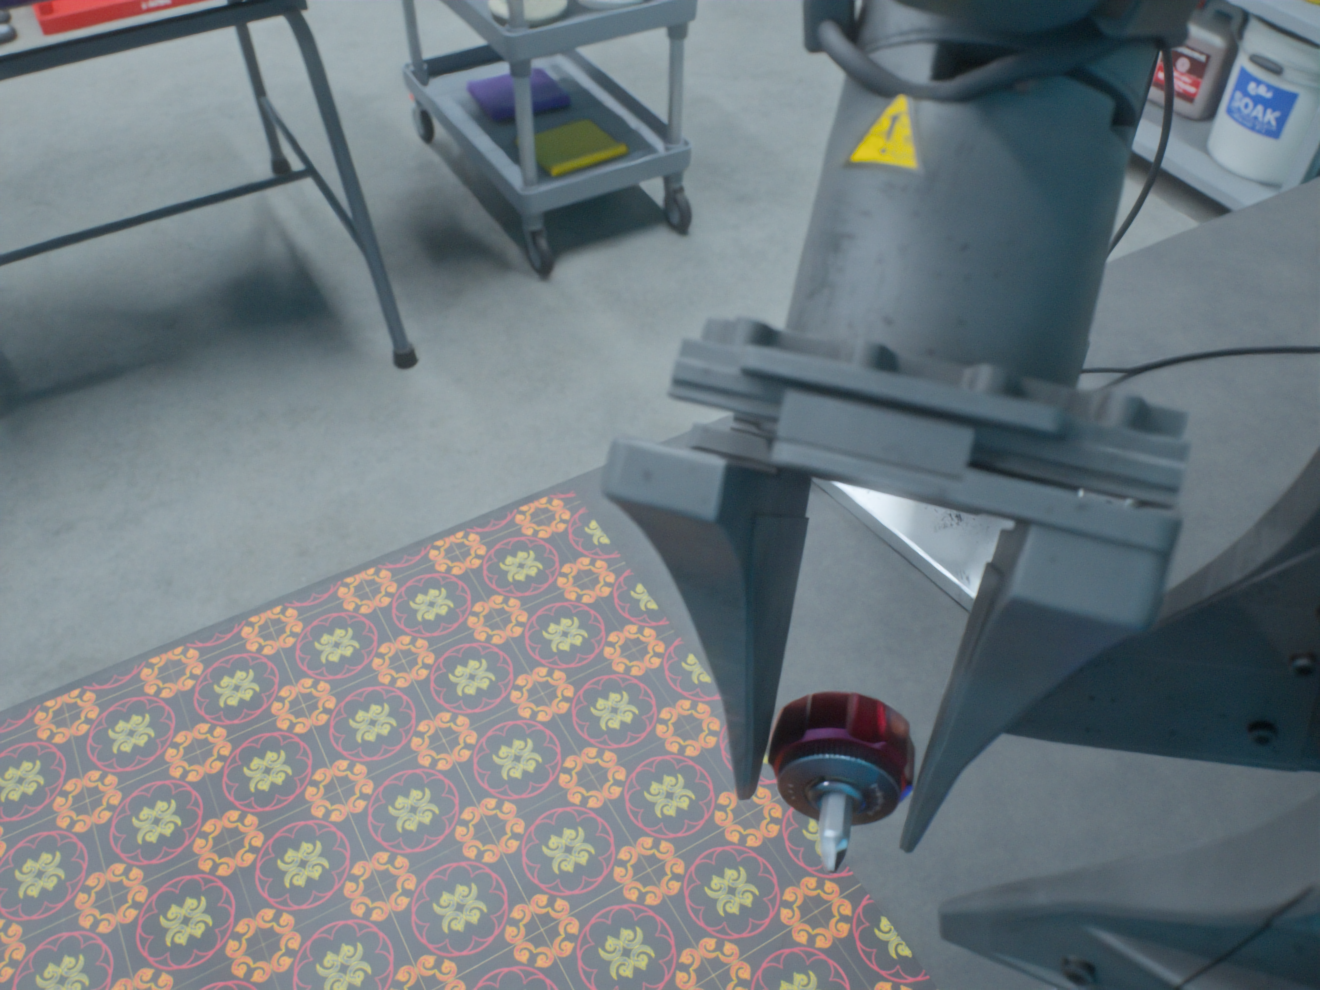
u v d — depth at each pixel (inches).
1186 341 31.87
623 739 22.22
